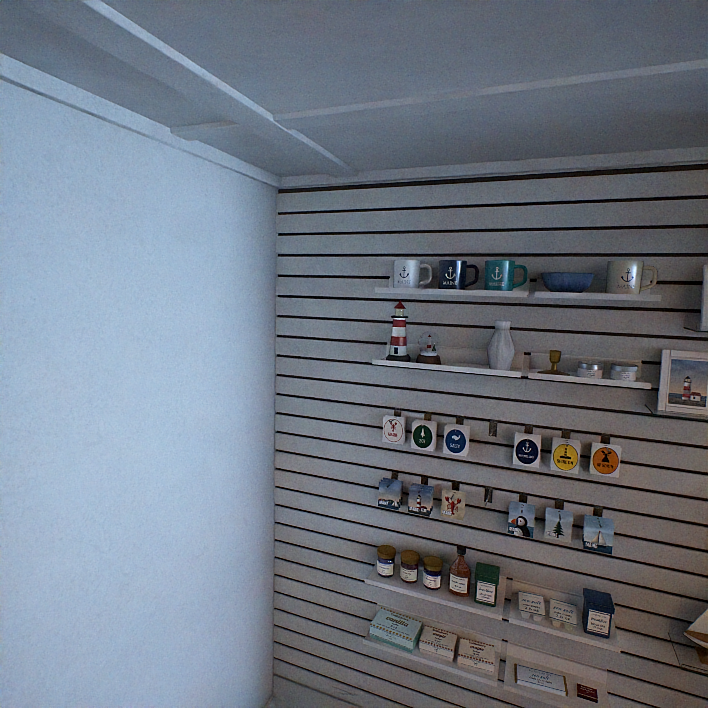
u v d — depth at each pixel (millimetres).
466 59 822
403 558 1618
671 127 1126
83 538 1101
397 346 1539
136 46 773
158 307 1262
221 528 1602
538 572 1553
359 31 742
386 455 1711
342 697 1902
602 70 849
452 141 1277
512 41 759
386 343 1680
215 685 1639
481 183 1484
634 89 892
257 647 1888
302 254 1766
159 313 1267
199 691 1557
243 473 1700
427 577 1588
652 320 1352
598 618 1391
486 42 765
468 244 1520
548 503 1517
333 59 835
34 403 968
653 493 1401
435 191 1540
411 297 1610
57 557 1042
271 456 1876
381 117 1073
